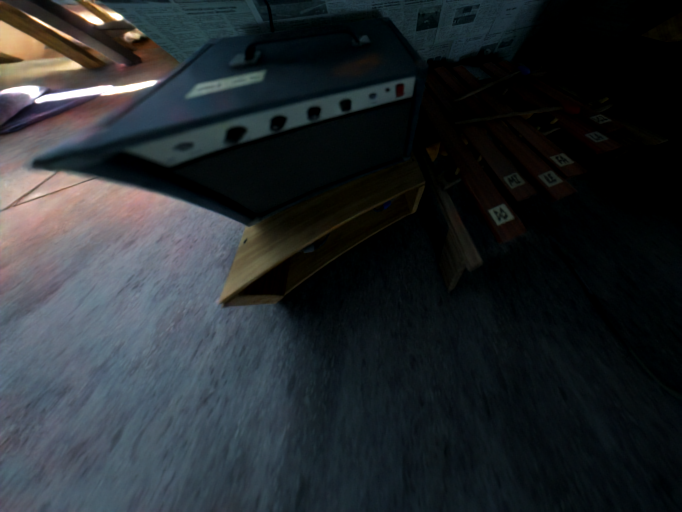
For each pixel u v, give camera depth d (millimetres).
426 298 443
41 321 498
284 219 355
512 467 368
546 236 524
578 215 563
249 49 231
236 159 234
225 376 411
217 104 188
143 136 169
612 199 601
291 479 363
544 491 364
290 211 362
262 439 379
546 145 408
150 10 345
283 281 442
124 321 472
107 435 406
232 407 395
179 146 199
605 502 367
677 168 690
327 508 353
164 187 214
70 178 702
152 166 201
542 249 507
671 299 489
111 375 437
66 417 424
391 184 389
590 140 423
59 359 462
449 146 399
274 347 419
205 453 381
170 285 491
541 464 371
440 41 646
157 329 456
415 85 260
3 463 416
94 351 458
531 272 479
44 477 401
